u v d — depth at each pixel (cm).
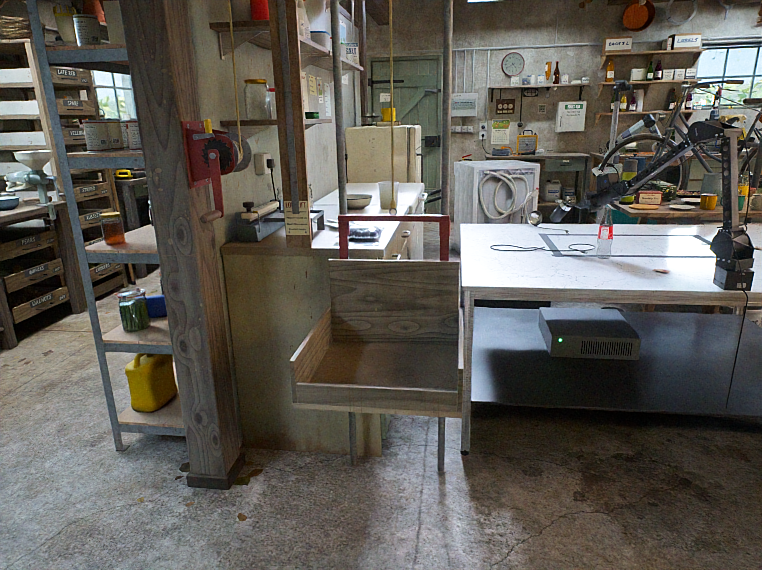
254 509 185.2
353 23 416.0
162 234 169.1
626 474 198.8
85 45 172.1
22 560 166.3
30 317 376.9
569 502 185.1
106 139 189.1
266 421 214.8
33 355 314.3
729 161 175.5
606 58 585.2
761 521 175.0
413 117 652.4
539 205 620.1
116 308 391.1
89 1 452.5
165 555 166.6
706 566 158.2
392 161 169.6
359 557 164.0
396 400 143.1
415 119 652.8
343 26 388.9
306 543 169.8
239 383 211.2
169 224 167.7
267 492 193.5
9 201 326.3
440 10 610.8
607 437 221.7
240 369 209.2
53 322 366.3
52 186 419.7
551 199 631.2
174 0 152.8
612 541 168.0
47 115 352.9
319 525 177.2
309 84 304.4
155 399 221.3
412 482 197.0
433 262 175.0
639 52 573.5
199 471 195.7
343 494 191.5
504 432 226.7
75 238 193.3
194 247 168.9
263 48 233.2
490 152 649.4
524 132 636.9
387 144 379.7
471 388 217.3
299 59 169.0
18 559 166.7
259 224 196.9
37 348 324.0
